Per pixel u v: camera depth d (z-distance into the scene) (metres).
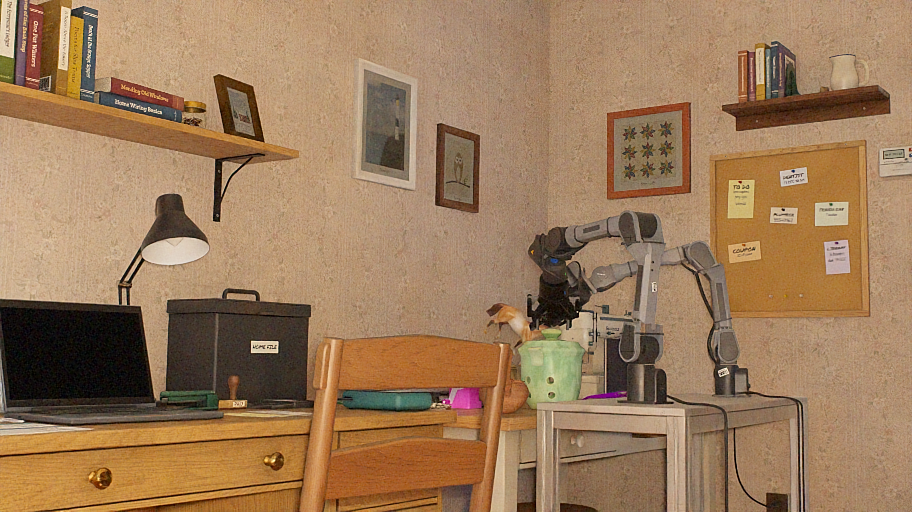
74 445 1.646
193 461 1.859
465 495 3.532
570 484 3.889
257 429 1.956
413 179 3.348
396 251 3.296
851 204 3.376
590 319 3.356
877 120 3.364
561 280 2.715
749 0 3.650
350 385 1.363
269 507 2.234
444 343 1.479
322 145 3.046
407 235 3.344
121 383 2.117
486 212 3.708
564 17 4.082
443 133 3.485
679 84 3.776
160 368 2.551
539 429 2.345
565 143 4.030
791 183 3.493
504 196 3.806
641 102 3.857
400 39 3.361
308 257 2.979
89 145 2.419
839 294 3.373
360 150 3.152
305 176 2.984
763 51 3.466
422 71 3.446
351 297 3.118
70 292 2.362
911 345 3.246
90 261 2.407
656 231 2.456
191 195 2.651
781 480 3.441
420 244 3.396
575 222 3.974
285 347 2.606
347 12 3.161
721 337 2.910
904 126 3.315
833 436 3.358
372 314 3.190
